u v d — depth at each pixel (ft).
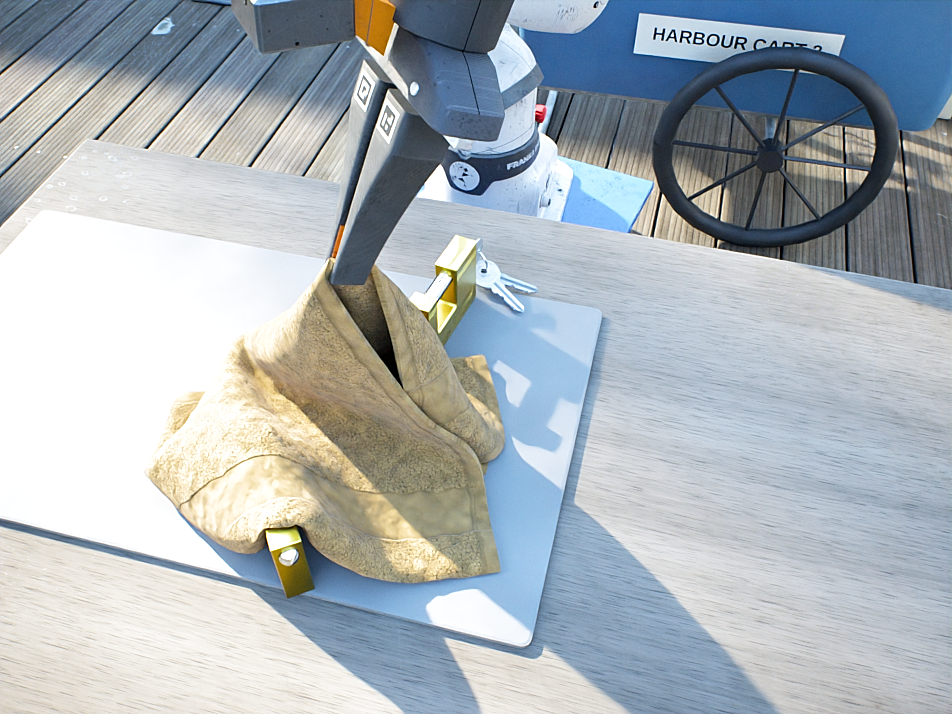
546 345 2.259
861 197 6.147
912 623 1.775
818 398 2.164
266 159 7.458
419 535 1.862
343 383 1.781
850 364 2.238
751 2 5.567
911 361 2.246
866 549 1.887
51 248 2.504
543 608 1.795
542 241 2.552
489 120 1.261
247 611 1.789
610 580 1.837
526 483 1.979
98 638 1.750
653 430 2.097
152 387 2.163
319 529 1.684
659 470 2.021
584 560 1.867
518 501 1.947
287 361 1.809
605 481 2.001
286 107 7.983
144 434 2.067
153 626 1.767
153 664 1.715
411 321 1.721
